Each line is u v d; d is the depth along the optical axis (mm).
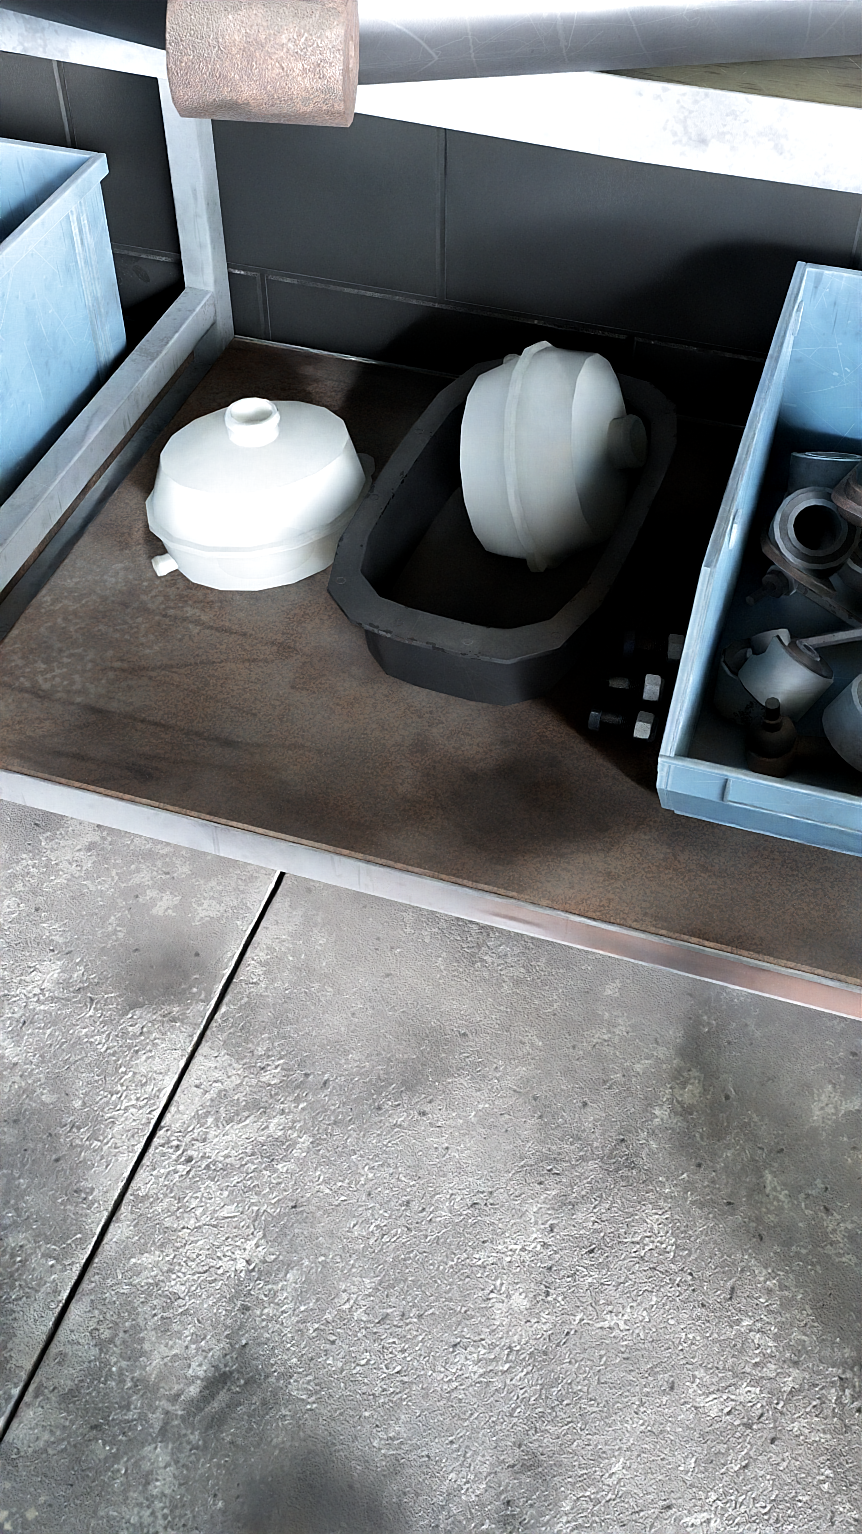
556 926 1101
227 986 1227
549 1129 1127
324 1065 1164
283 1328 1024
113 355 1502
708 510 1412
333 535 1303
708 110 654
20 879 1289
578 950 1238
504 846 1132
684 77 659
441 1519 941
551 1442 973
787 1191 1092
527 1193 1091
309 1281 1046
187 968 1226
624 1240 1067
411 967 1227
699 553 1368
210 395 1541
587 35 628
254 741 1207
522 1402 990
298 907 1269
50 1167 1105
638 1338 1019
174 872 1294
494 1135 1123
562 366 1266
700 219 1401
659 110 661
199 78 576
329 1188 1094
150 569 1353
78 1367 1006
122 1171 1103
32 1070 1161
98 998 1206
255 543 1264
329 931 1251
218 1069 1162
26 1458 966
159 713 1228
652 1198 1089
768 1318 1029
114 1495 951
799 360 1316
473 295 1532
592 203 1423
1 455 1355
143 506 1415
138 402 1442
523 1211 1082
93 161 1385
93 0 642
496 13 614
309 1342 1017
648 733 1190
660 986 1214
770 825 1085
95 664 1268
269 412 1273
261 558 1278
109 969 1225
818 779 1166
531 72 649
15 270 1308
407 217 1494
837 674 1246
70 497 1355
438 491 1373
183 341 1506
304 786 1174
